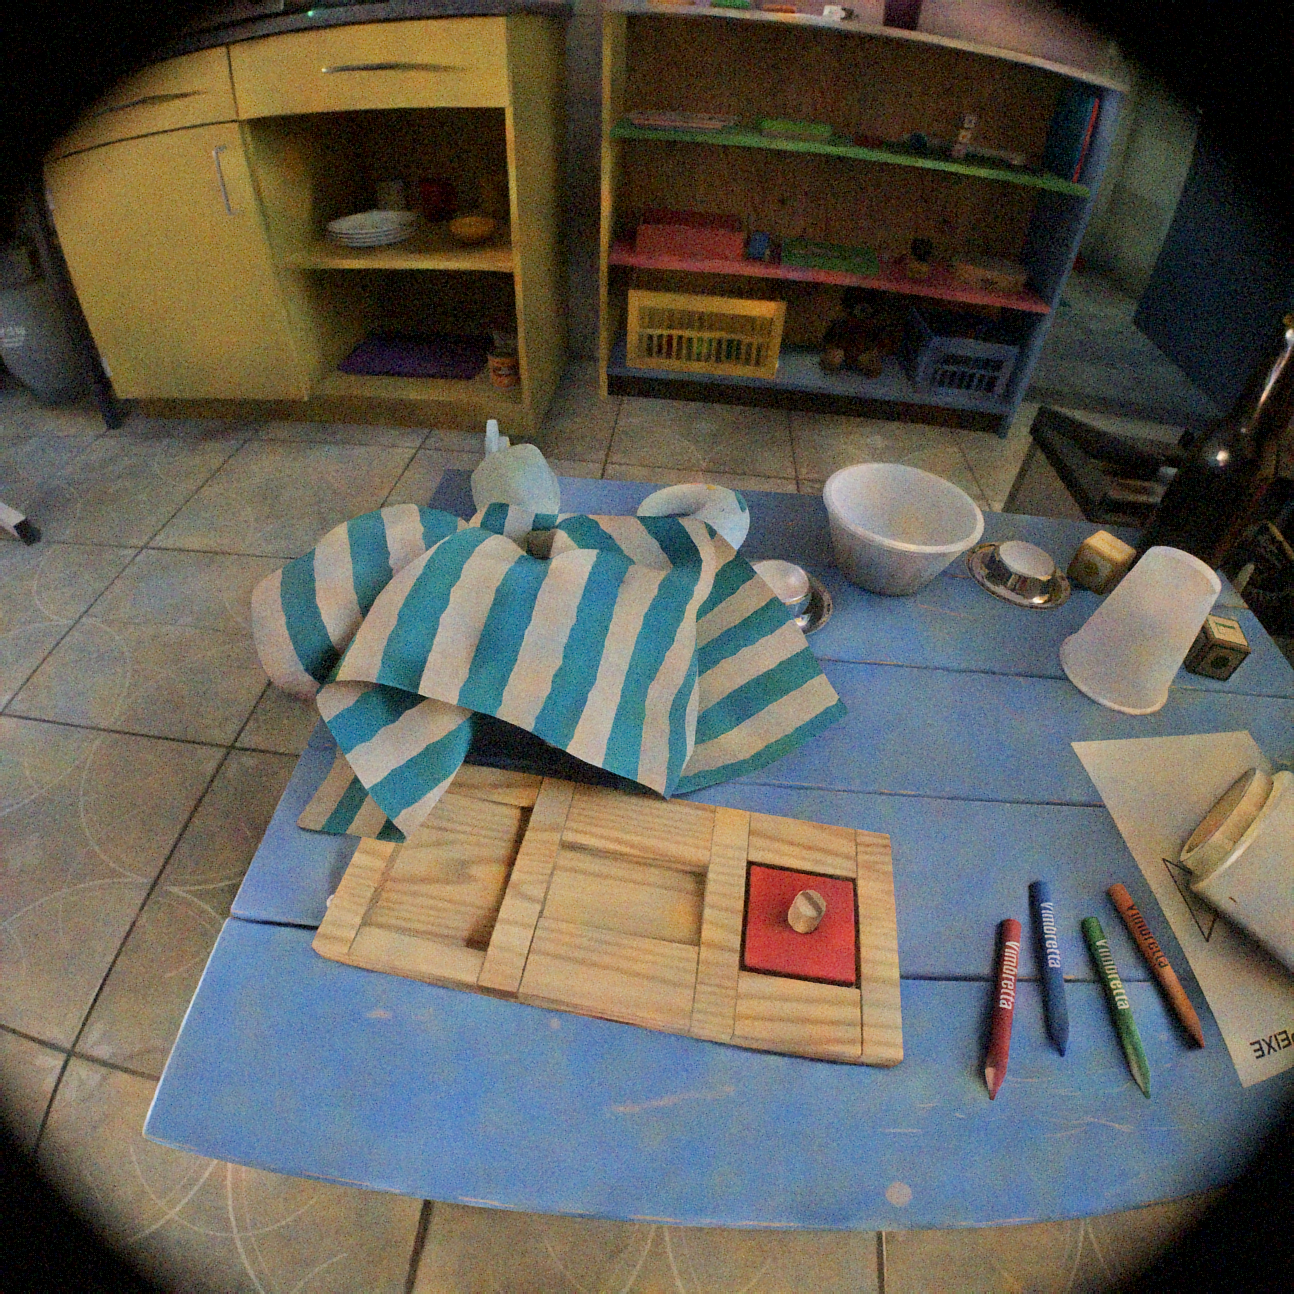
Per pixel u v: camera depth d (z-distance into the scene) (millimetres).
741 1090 274
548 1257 606
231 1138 247
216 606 1227
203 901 837
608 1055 281
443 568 316
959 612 493
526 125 1266
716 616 429
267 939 307
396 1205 627
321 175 1494
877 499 536
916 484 524
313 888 326
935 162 1381
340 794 358
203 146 1202
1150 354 2503
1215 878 303
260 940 306
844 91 1512
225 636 1174
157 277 1403
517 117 1199
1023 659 462
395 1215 620
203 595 1247
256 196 1286
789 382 1793
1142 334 2685
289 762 996
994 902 336
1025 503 1020
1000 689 441
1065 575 533
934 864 350
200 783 961
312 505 1463
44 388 1774
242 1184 624
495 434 529
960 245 1737
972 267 1595
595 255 1868
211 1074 264
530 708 315
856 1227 239
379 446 1649
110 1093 666
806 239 1720
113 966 769
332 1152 248
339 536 348
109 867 858
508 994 286
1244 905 294
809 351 1959
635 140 1641
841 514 471
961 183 1627
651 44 1480
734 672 404
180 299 1440
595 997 283
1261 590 808
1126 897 329
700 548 394
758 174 1673
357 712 321
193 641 1162
